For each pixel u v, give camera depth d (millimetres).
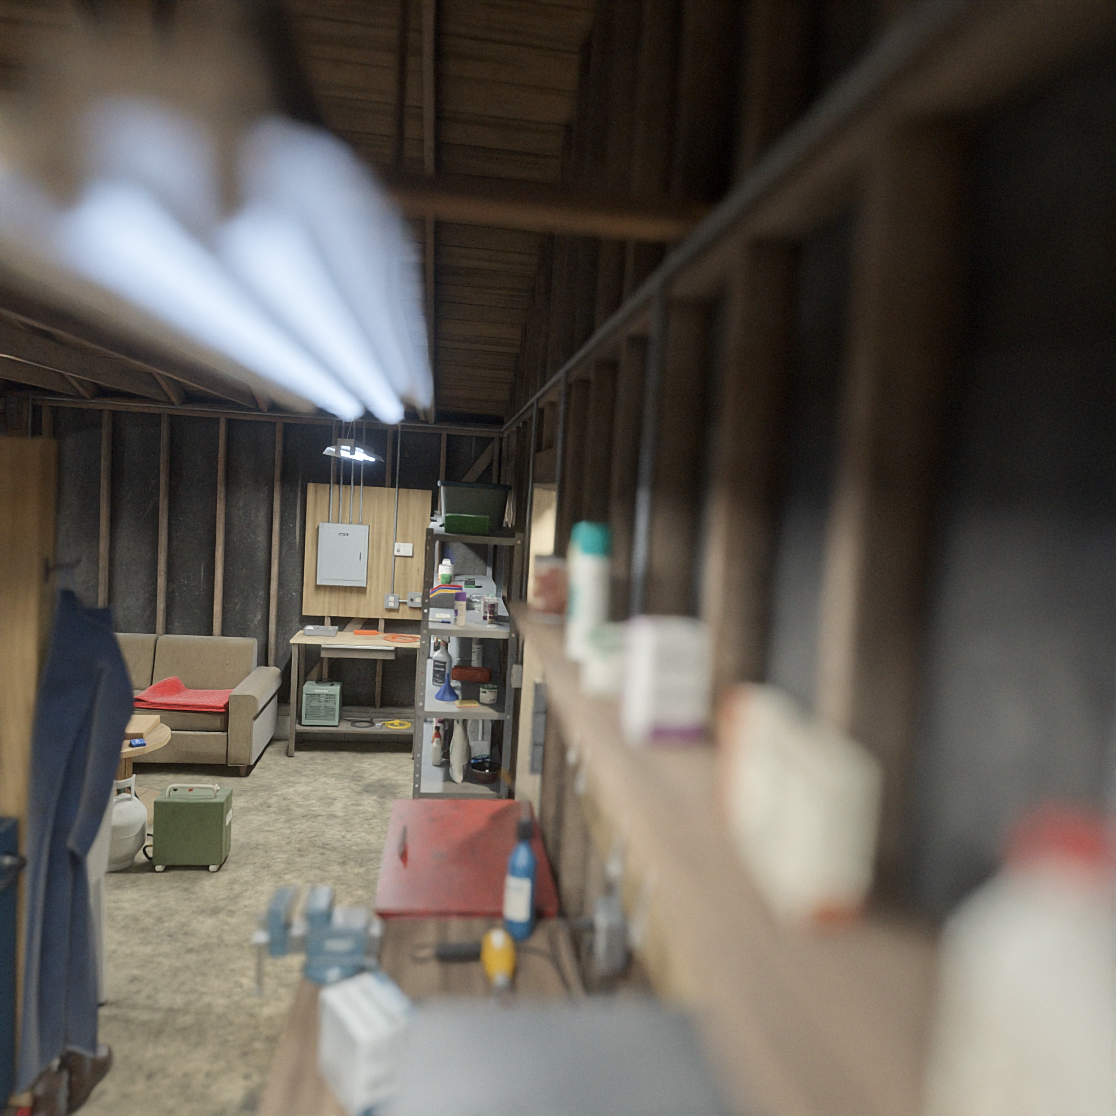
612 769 878
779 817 631
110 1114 2643
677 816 760
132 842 4217
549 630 1716
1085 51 672
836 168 935
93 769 2477
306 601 6362
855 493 830
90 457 6171
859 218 1041
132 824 4208
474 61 3231
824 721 871
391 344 932
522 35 3113
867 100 846
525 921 2126
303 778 5661
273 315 850
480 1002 1868
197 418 6246
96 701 2464
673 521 1638
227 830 4362
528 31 3096
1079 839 337
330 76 3319
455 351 5532
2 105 3496
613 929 1660
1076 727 644
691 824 743
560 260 3561
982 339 787
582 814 2512
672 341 1607
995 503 757
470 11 3018
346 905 4022
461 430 6422
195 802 4233
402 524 6407
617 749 947
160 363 4065
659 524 1635
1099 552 632
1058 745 662
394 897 2303
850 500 840
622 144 2355
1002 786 724
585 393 2811
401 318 619
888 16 814
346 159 1484
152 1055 2919
